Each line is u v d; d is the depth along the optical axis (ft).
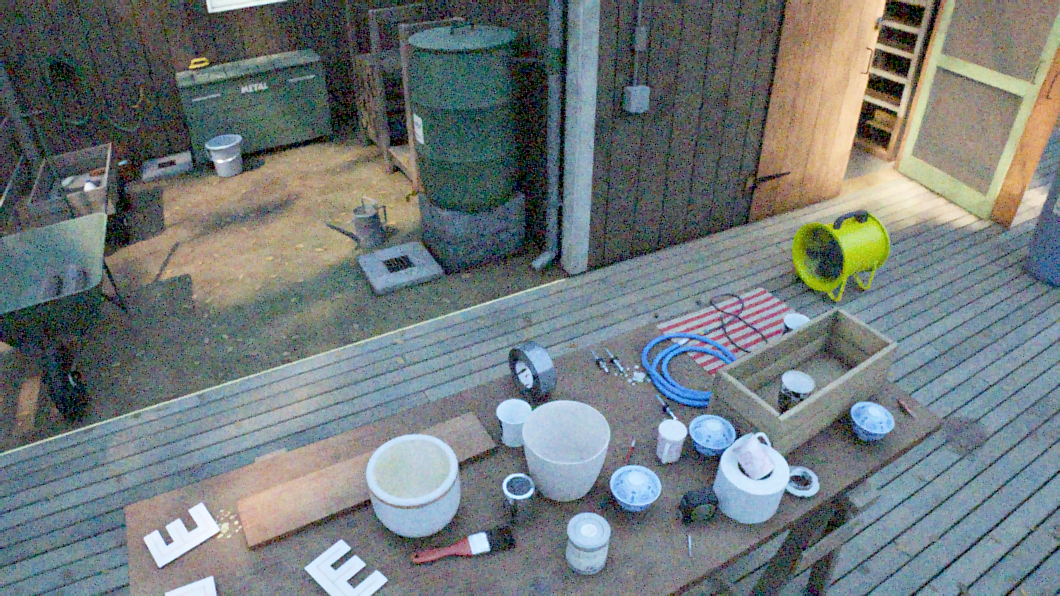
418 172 13.893
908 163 15.549
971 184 14.070
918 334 10.388
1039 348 9.984
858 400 5.366
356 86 16.534
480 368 9.935
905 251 12.718
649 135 11.121
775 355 5.420
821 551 5.358
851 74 12.714
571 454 5.132
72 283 9.680
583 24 9.339
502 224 12.048
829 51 12.051
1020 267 12.125
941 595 6.523
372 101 15.672
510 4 11.090
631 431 5.361
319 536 4.542
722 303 6.817
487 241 12.089
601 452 4.507
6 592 6.663
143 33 15.431
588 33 9.458
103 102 15.794
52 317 8.641
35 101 14.961
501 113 10.577
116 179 13.949
